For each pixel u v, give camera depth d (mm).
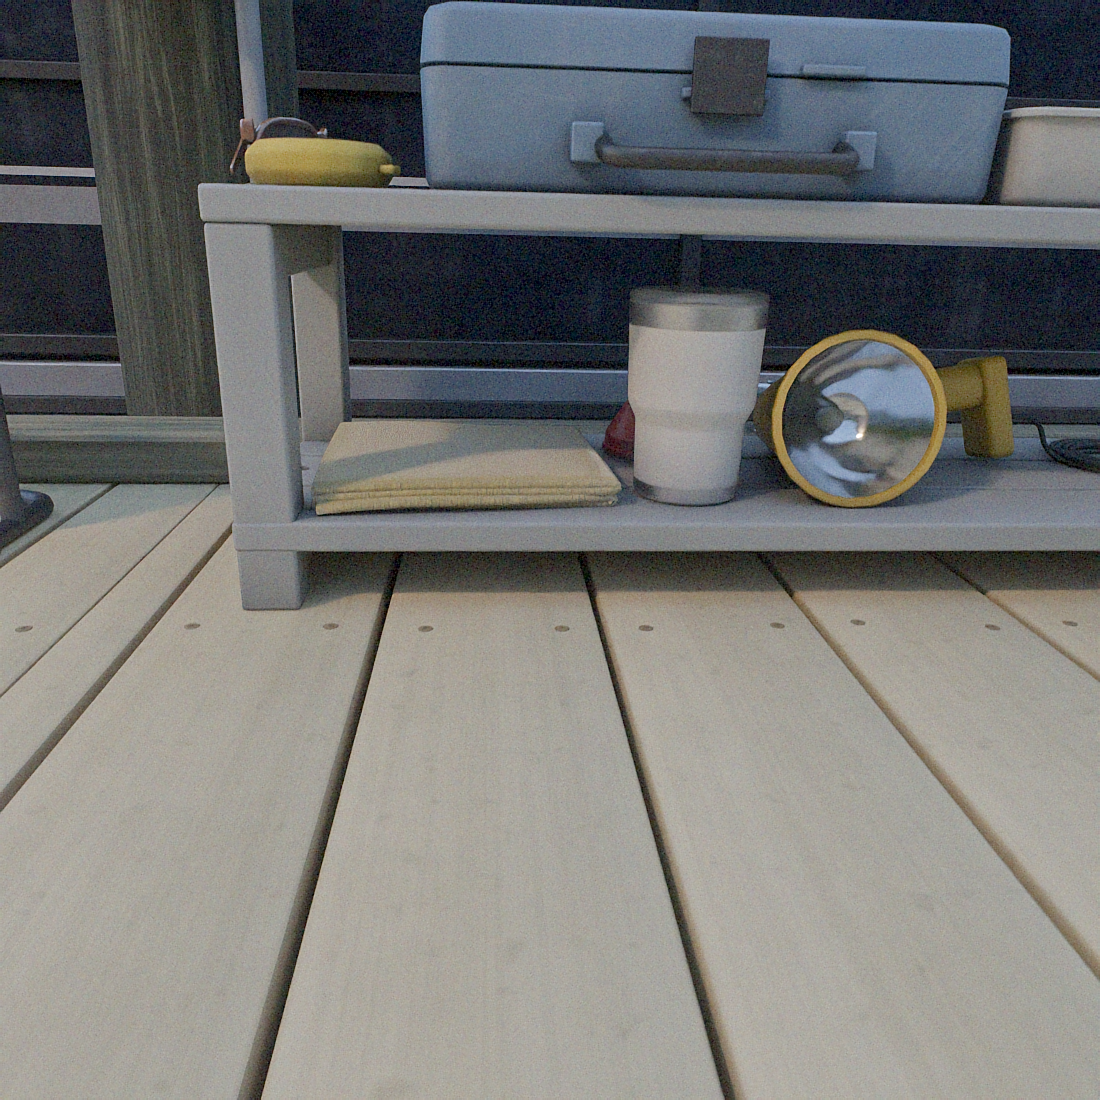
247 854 345
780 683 486
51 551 648
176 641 516
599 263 1497
